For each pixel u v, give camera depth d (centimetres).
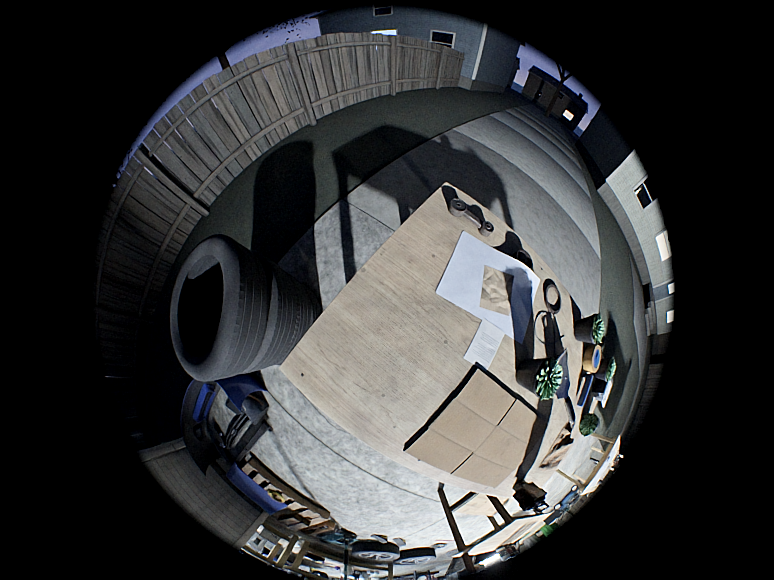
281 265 128.7
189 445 54.9
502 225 43.1
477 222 40.8
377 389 35.0
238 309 41.5
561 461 21.6
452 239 42.1
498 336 36.4
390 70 155.2
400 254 41.4
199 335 57.4
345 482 88.2
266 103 104.0
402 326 37.8
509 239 42.0
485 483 25.5
